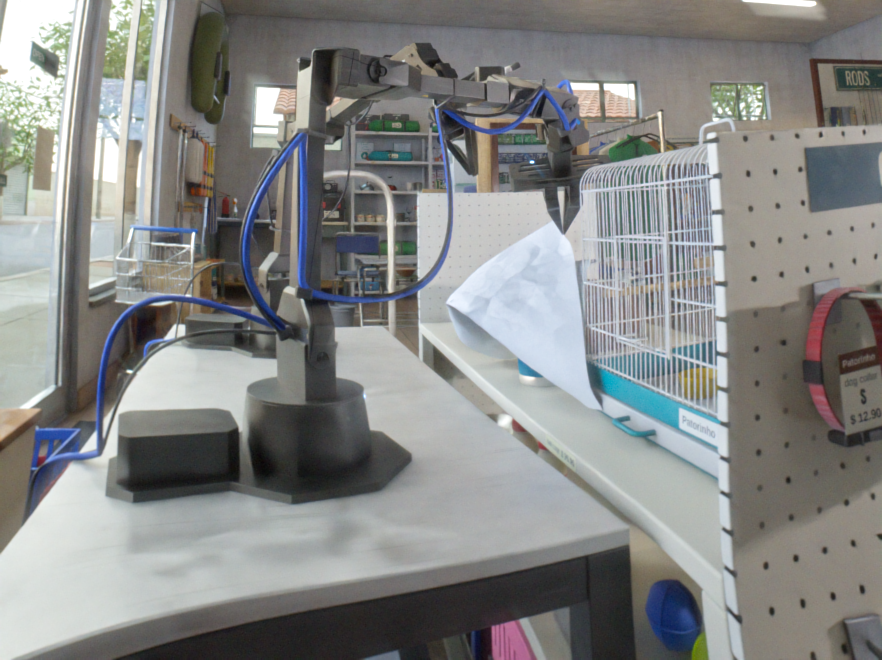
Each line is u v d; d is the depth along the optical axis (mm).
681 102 9026
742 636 335
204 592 350
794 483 372
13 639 322
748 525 357
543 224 1611
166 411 561
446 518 460
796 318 410
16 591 355
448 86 783
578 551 415
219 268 6980
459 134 1068
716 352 840
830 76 4656
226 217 6959
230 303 6170
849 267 432
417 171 7885
